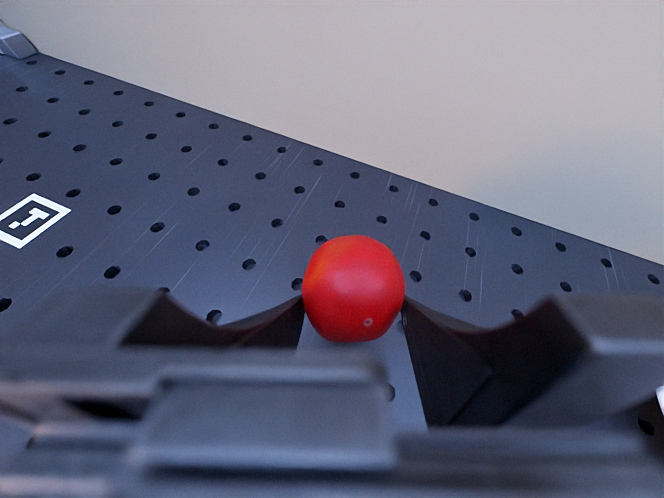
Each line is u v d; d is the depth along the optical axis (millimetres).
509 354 53
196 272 219
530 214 289
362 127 276
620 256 281
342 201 281
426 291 233
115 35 296
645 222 248
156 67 313
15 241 216
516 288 245
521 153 237
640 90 174
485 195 290
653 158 203
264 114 311
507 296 239
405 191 299
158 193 259
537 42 173
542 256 269
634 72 168
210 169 284
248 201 266
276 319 101
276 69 258
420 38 195
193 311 201
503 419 56
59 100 318
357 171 308
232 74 281
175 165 281
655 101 176
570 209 266
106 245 223
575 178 238
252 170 290
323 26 212
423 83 219
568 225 283
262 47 245
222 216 252
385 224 269
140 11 260
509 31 174
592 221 268
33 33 342
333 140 305
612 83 176
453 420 82
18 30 348
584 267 267
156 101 338
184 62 292
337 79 244
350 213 272
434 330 95
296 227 255
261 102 298
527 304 237
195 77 303
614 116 191
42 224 227
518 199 279
